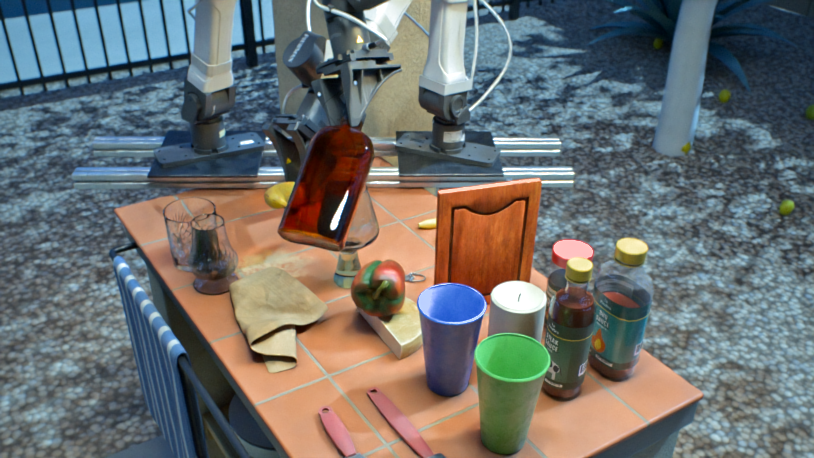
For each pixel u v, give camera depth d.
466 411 1.068
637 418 1.068
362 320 1.220
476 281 1.230
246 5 4.377
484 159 1.570
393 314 1.188
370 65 1.154
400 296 1.154
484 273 1.226
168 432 1.435
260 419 1.098
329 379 1.110
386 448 1.010
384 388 1.099
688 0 3.465
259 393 1.083
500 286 1.131
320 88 1.181
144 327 1.317
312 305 1.201
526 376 1.003
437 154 1.587
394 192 1.548
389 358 1.151
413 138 1.637
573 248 1.147
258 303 1.214
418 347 1.165
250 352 1.151
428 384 1.098
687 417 1.130
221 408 1.688
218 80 1.453
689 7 3.473
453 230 1.164
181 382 1.285
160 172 1.505
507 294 1.126
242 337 1.178
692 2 3.458
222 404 1.694
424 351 1.064
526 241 1.217
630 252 1.029
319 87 1.182
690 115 3.721
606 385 1.119
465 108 1.527
